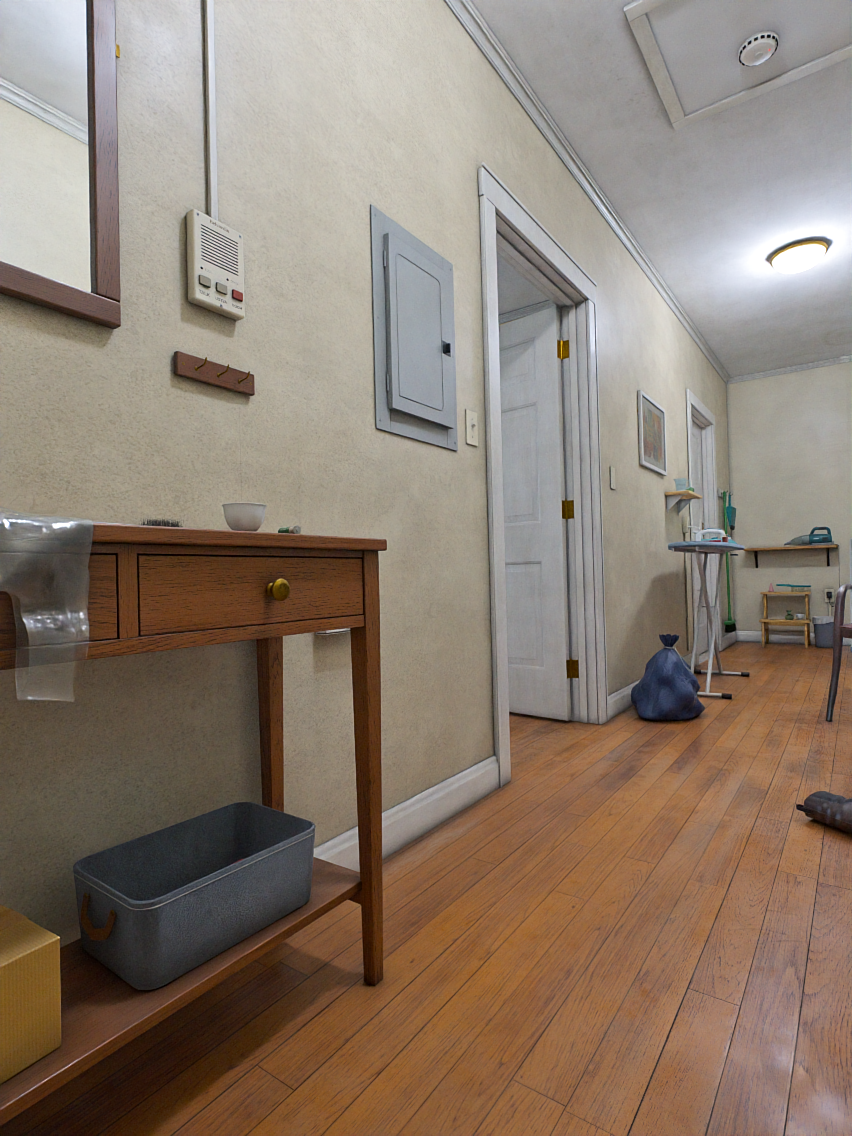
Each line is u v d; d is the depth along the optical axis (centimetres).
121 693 105.7
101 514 103.7
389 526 167.4
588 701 295.3
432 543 184.0
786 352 544.5
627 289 353.4
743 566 609.1
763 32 217.6
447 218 196.5
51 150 97.7
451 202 198.7
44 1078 67.9
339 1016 101.9
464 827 177.2
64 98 99.6
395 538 169.4
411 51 182.8
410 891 141.9
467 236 206.5
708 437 547.3
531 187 249.7
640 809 187.2
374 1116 82.8
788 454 586.7
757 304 443.9
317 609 100.0
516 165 238.9
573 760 237.9
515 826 177.0
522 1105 84.0
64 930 97.1
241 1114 83.7
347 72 158.9
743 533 609.1
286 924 97.0
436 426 186.6
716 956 115.2
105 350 105.2
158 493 112.3
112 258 104.1
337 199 154.3
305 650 140.7
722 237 353.0
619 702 314.9
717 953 116.1
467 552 200.3
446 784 184.4
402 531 172.1
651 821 178.1
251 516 96.4
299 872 101.2
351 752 152.3
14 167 93.3
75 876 90.9
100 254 102.4
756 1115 81.5
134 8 111.4
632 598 343.8
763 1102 83.5
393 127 174.4
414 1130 80.6
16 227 93.2
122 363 107.5
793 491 584.4
